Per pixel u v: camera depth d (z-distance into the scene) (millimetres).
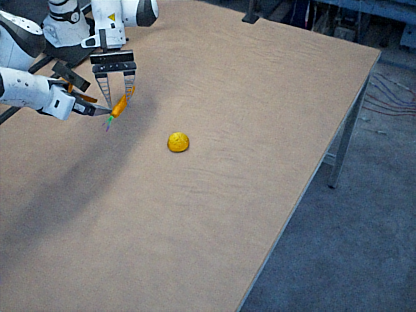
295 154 1371
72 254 1171
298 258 2082
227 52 1755
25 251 1184
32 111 1571
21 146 1455
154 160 1383
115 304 1071
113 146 1434
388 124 2651
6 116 1539
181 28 1891
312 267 2047
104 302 1076
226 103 1549
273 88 1591
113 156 1404
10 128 1516
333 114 1484
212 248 1162
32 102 1039
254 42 1793
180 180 1323
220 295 1073
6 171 1383
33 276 1133
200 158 1379
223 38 1823
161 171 1351
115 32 1255
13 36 993
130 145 1433
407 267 2024
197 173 1339
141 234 1202
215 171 1340
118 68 1303
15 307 1079
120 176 1346
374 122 2669
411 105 2754
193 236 1190
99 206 1273
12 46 1004
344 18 3112
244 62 1705
